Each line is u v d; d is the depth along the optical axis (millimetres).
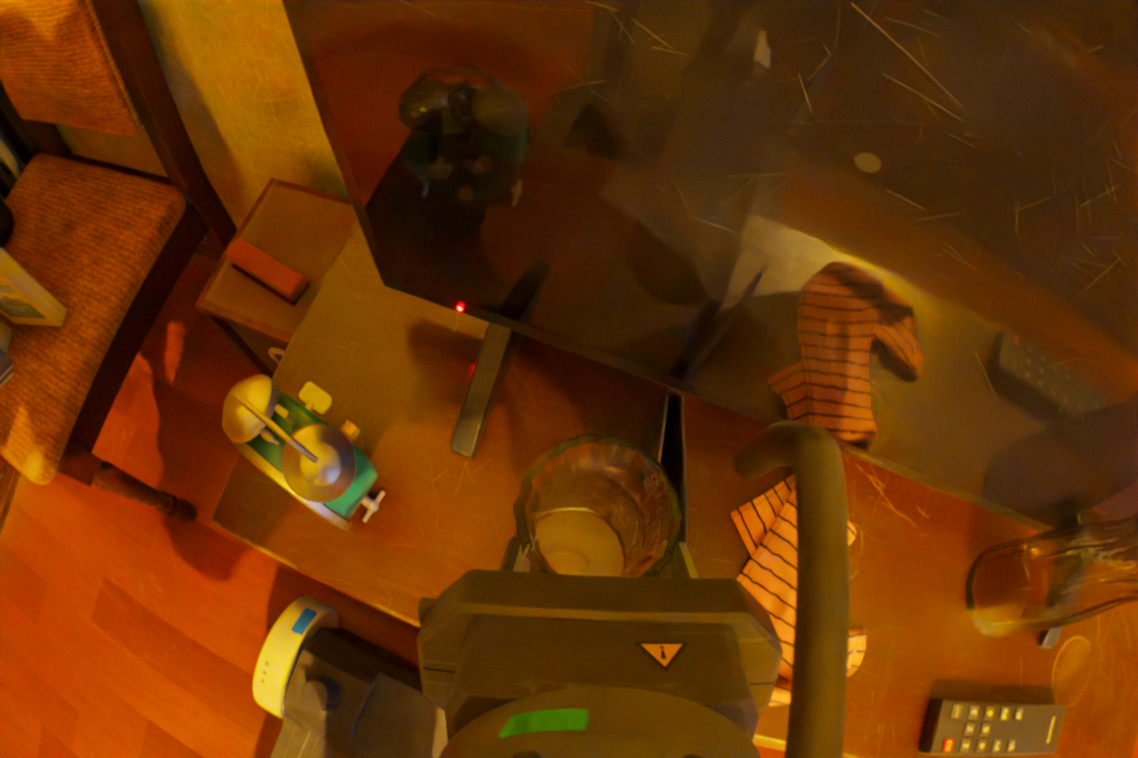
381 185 337
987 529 476
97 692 908
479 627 189
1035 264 205
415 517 461
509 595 203
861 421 387
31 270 663
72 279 660
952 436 355
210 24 554
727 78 198
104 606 968
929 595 456
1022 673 433
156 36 585
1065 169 159
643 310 367
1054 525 405
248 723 932
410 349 501
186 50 605
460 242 368
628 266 331
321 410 413
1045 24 119
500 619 193
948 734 400
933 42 148
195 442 1087
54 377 624
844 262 262
